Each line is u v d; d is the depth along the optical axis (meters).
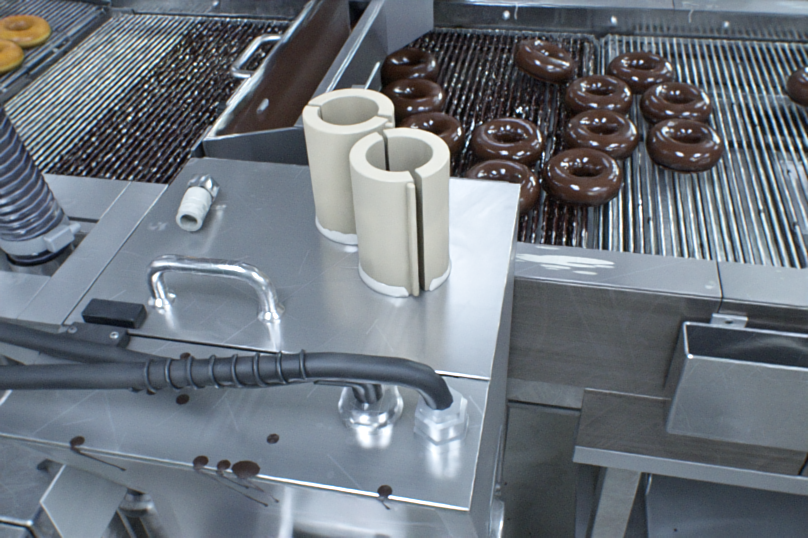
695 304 0.688
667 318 0.706
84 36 1.431
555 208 0.865
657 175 0.906
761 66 1.116
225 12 1.338
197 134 1.030
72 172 0.975
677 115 0.967
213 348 0.487
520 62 1.075
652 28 1.202
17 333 0.486
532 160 0.920
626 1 1.204
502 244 0.556
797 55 1.133
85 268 0.555
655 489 1.331
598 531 0.964
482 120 1.027
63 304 0.526
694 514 1.291
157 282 0.507
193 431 0.437
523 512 1.570
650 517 1.290
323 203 0.552
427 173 0.462
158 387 0.411
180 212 0.570
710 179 1.117
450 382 0.457
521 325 0.750
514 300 0.731
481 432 0.428
